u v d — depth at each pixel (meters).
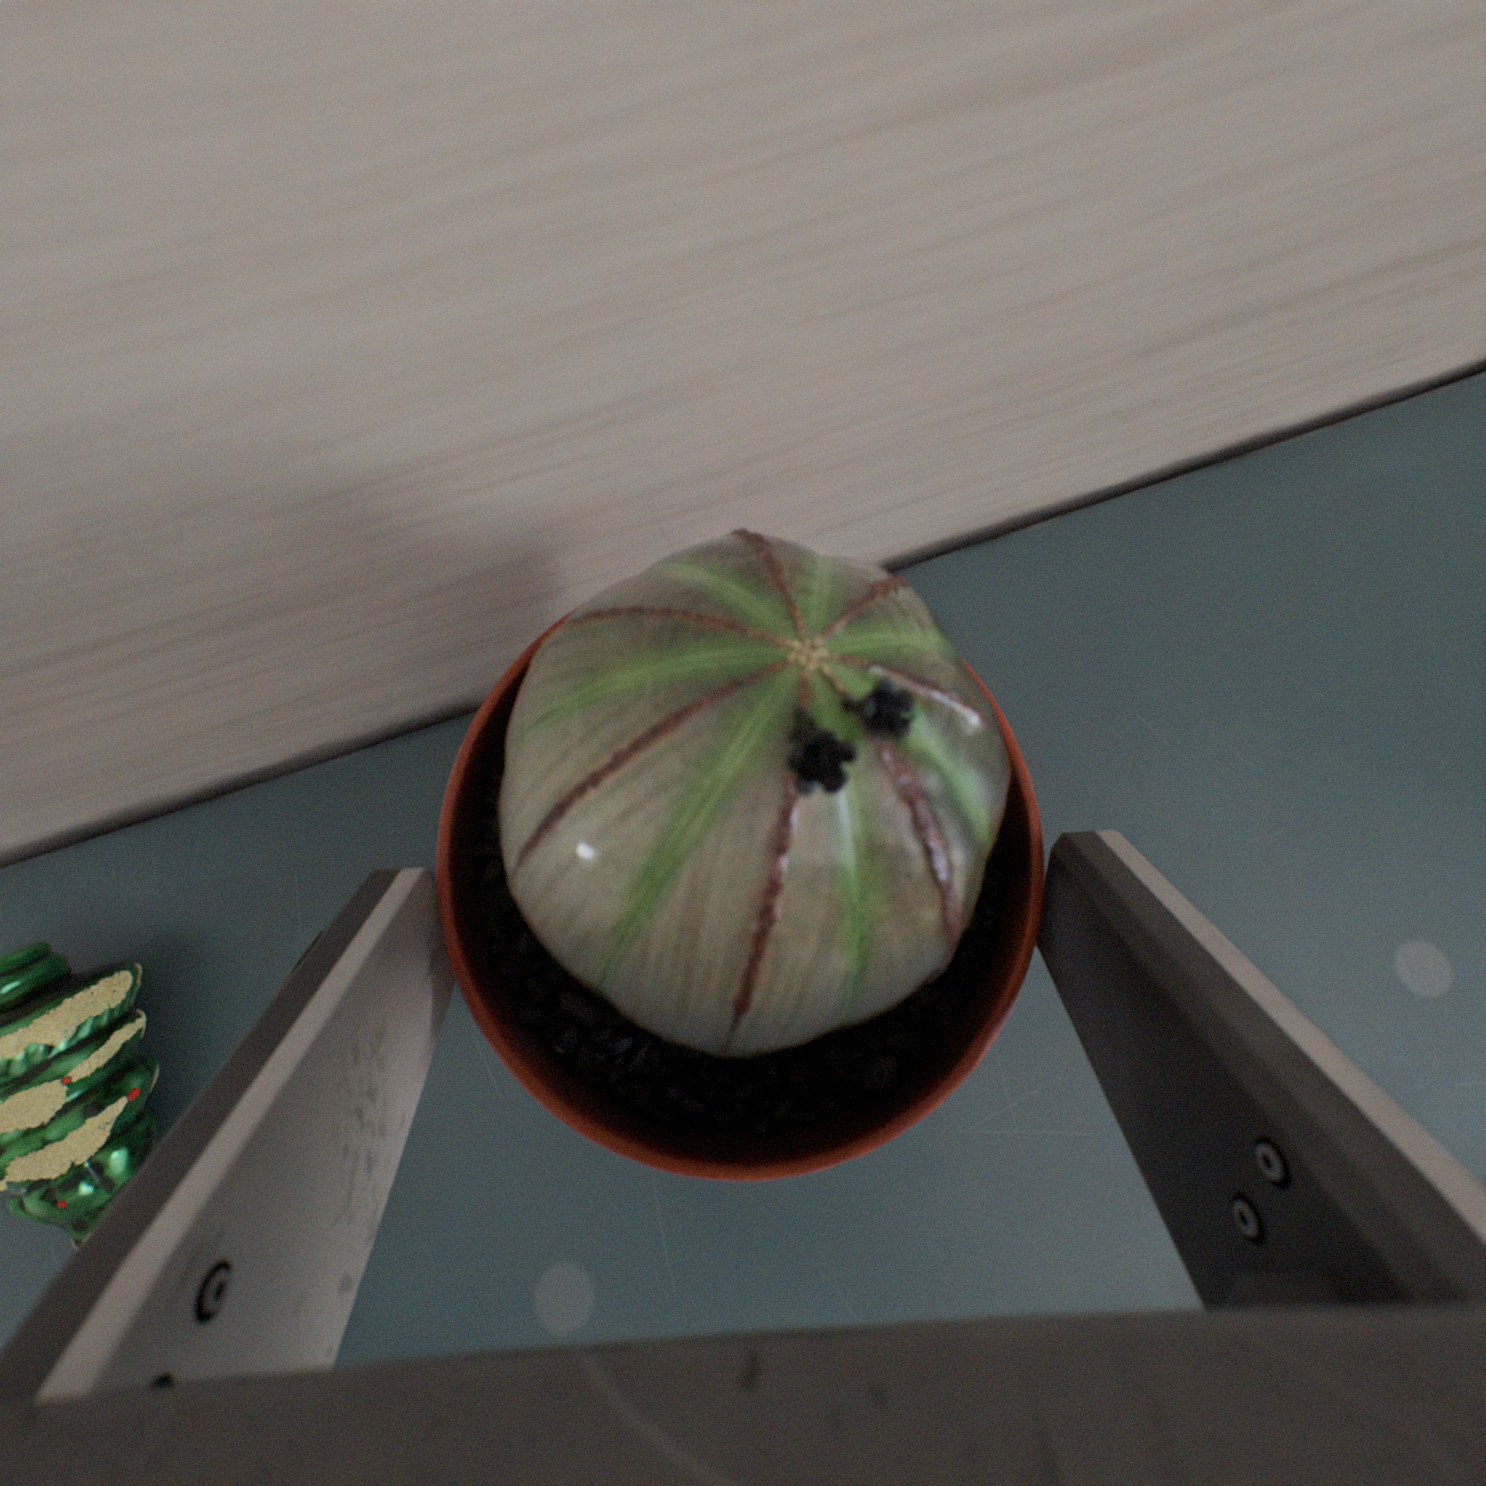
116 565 0.095
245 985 0.162
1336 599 0.185
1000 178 0.085
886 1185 0.153
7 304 0.062
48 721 0.125
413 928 0.095
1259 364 0.158
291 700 0.149
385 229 0.066
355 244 0.066
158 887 0.167
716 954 0.062
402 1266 0.150
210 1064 0.158
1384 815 0.172
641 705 0.063
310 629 0.126
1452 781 0.174
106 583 0.097
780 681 0.062
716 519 0.139
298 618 0.121
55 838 0.176
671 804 0.061
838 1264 0.150
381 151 0.060
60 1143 0.134
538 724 0.072
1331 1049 0.066
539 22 0.056
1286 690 0.180
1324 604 0.185
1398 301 0.153
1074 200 0.092
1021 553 0.188
